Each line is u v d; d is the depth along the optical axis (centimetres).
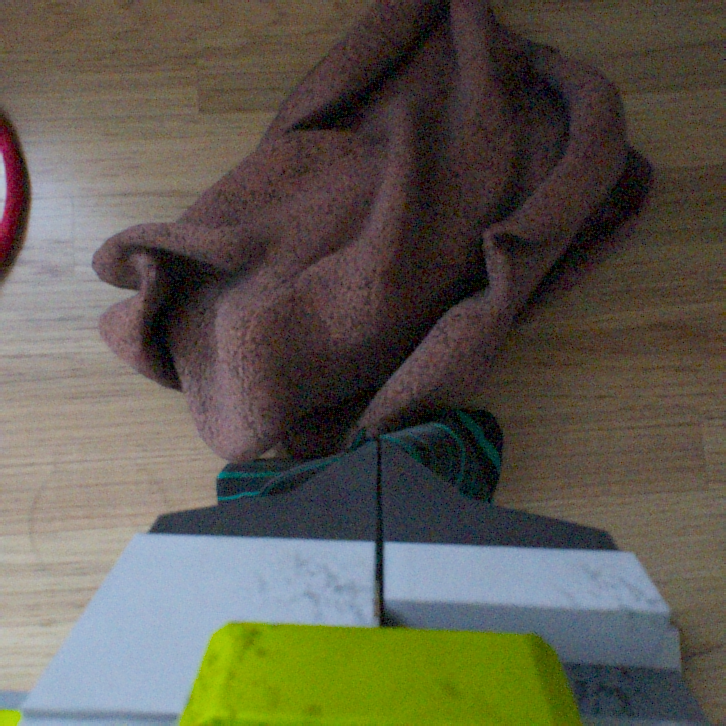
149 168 27.2
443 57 27.8
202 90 27.7
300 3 28.3
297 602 6.9
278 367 19.0
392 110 24.0
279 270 21.1
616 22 28.6
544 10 28.6
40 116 27.4
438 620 7.1
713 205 27.7
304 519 8.9
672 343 27.0
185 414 26.0
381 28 26.5
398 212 20.2
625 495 26.2
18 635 24.9
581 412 26.5
